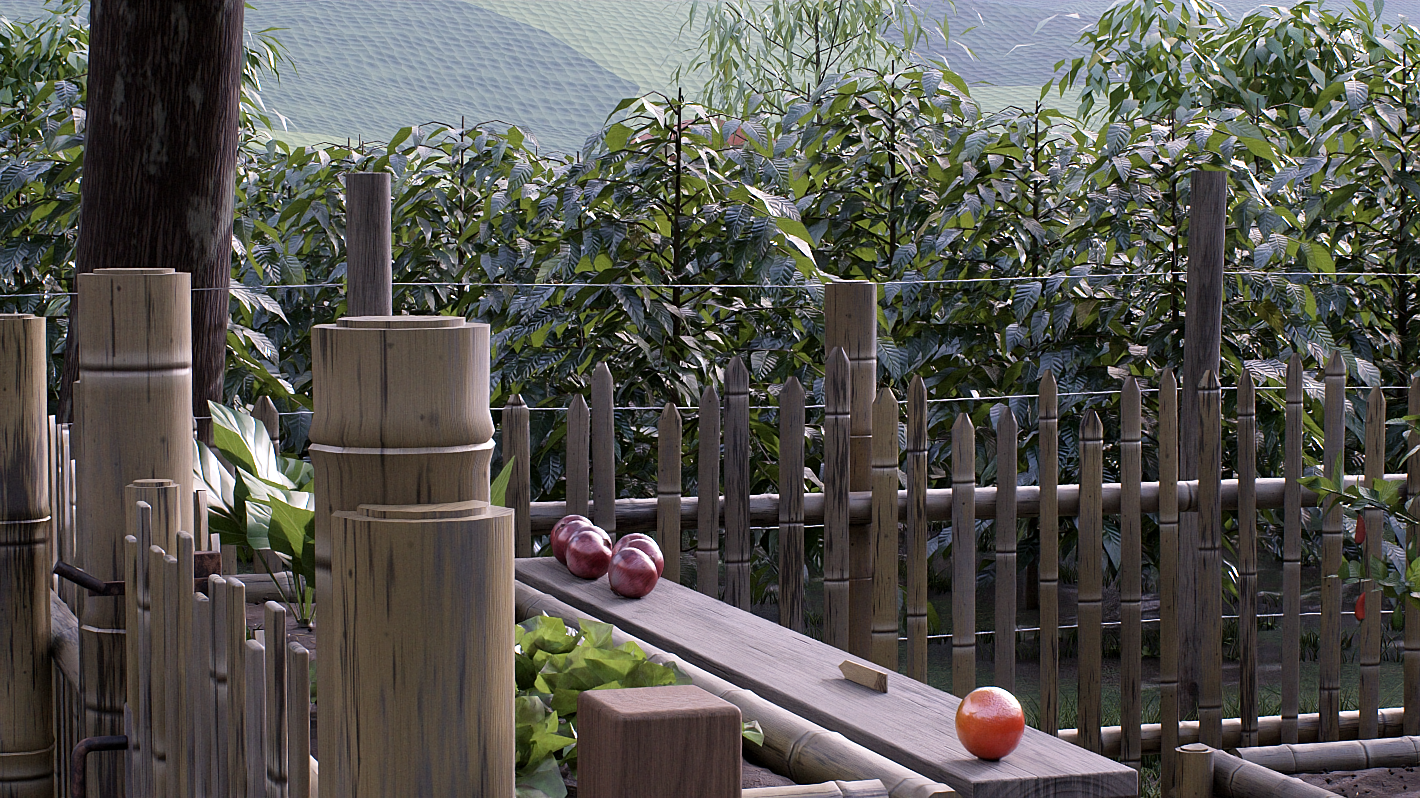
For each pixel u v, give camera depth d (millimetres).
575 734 3437
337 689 1614
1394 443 9752
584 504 5382
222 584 2080
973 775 3269
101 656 2693
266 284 11321
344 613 1603
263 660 1941
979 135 9587
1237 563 10907
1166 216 8712
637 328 8297
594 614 4615
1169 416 5725
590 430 9269
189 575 2223
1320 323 8656
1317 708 7478
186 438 2704
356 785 1602
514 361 8321
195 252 6825
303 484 4714
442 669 1586
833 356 5510
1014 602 5658
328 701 1655
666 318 7965
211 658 2105
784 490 5499
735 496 5468
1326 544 5851
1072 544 8472
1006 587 5644
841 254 10745
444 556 1582
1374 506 5430
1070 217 8627
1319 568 10757
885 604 5572
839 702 3734
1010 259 10440
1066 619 9515
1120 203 8519
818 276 7962
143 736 2456
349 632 1600
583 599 4679
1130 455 5705
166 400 2683
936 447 9725
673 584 4848
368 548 1585
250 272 11361
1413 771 5575
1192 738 5804
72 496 4284
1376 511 5875
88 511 2699
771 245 7968
